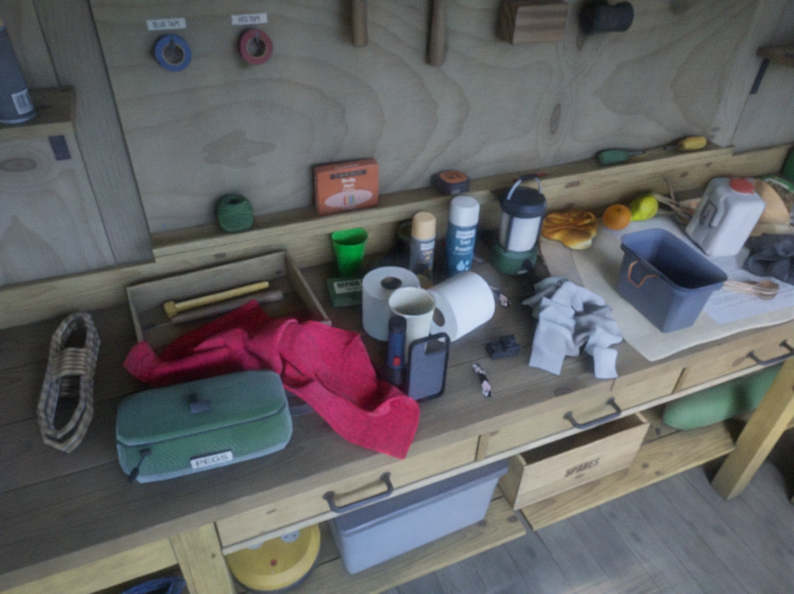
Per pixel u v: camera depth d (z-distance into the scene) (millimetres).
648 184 1704
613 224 1553
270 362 1064
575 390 1125
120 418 896
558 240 1533
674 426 1895
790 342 1453
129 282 1250
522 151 1465
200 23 1024
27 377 1102
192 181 1183
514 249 1377
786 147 1853
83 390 1026
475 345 1214
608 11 1255
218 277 1280
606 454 1699
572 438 1830
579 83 1411
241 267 1292
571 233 1496
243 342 1078
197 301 1252
